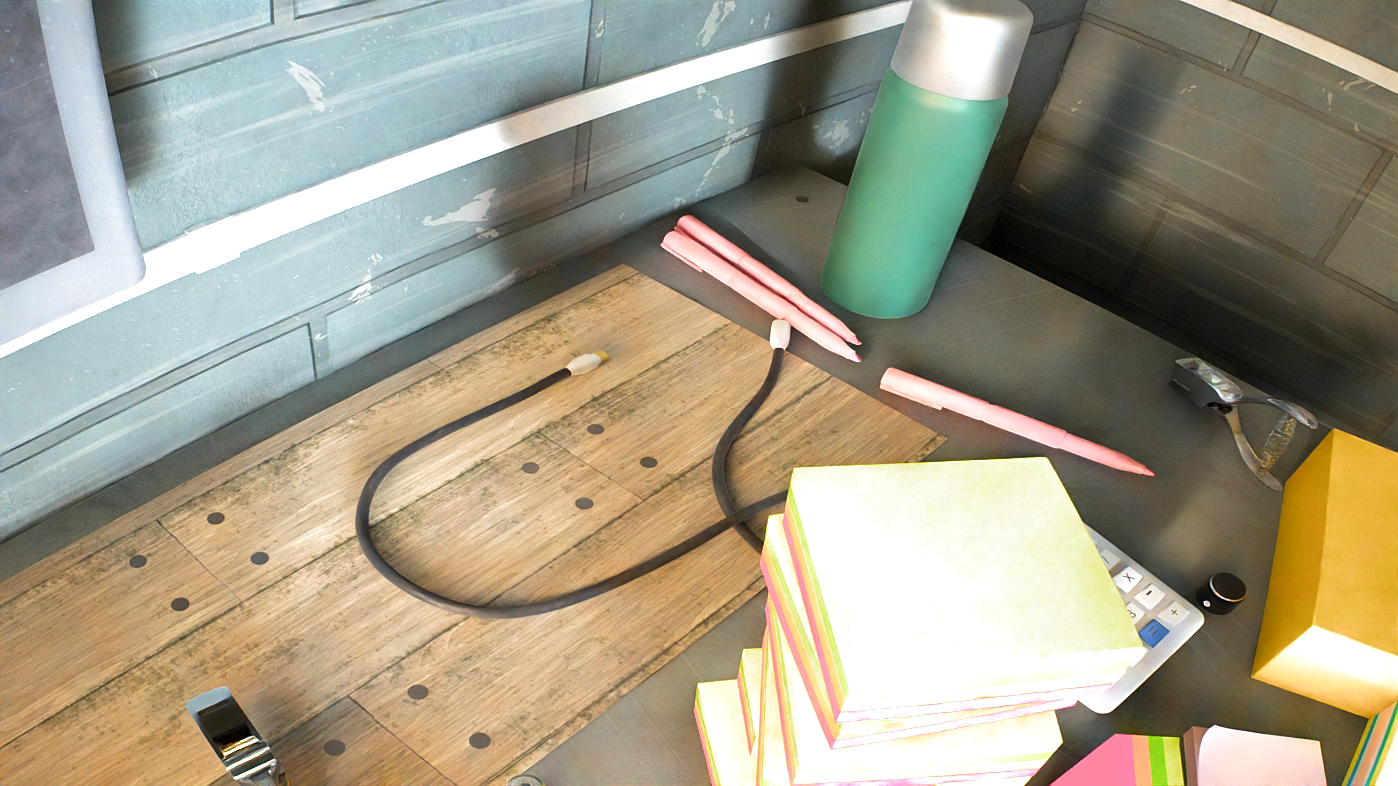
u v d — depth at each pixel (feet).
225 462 1.824
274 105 1.528
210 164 1.507
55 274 1.059
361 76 1.623
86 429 1.632
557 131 2.101
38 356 1.464
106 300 1.493
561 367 2.142
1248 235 4.007
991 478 1.028
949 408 2.194
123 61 1.268
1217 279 4.210
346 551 1.719
